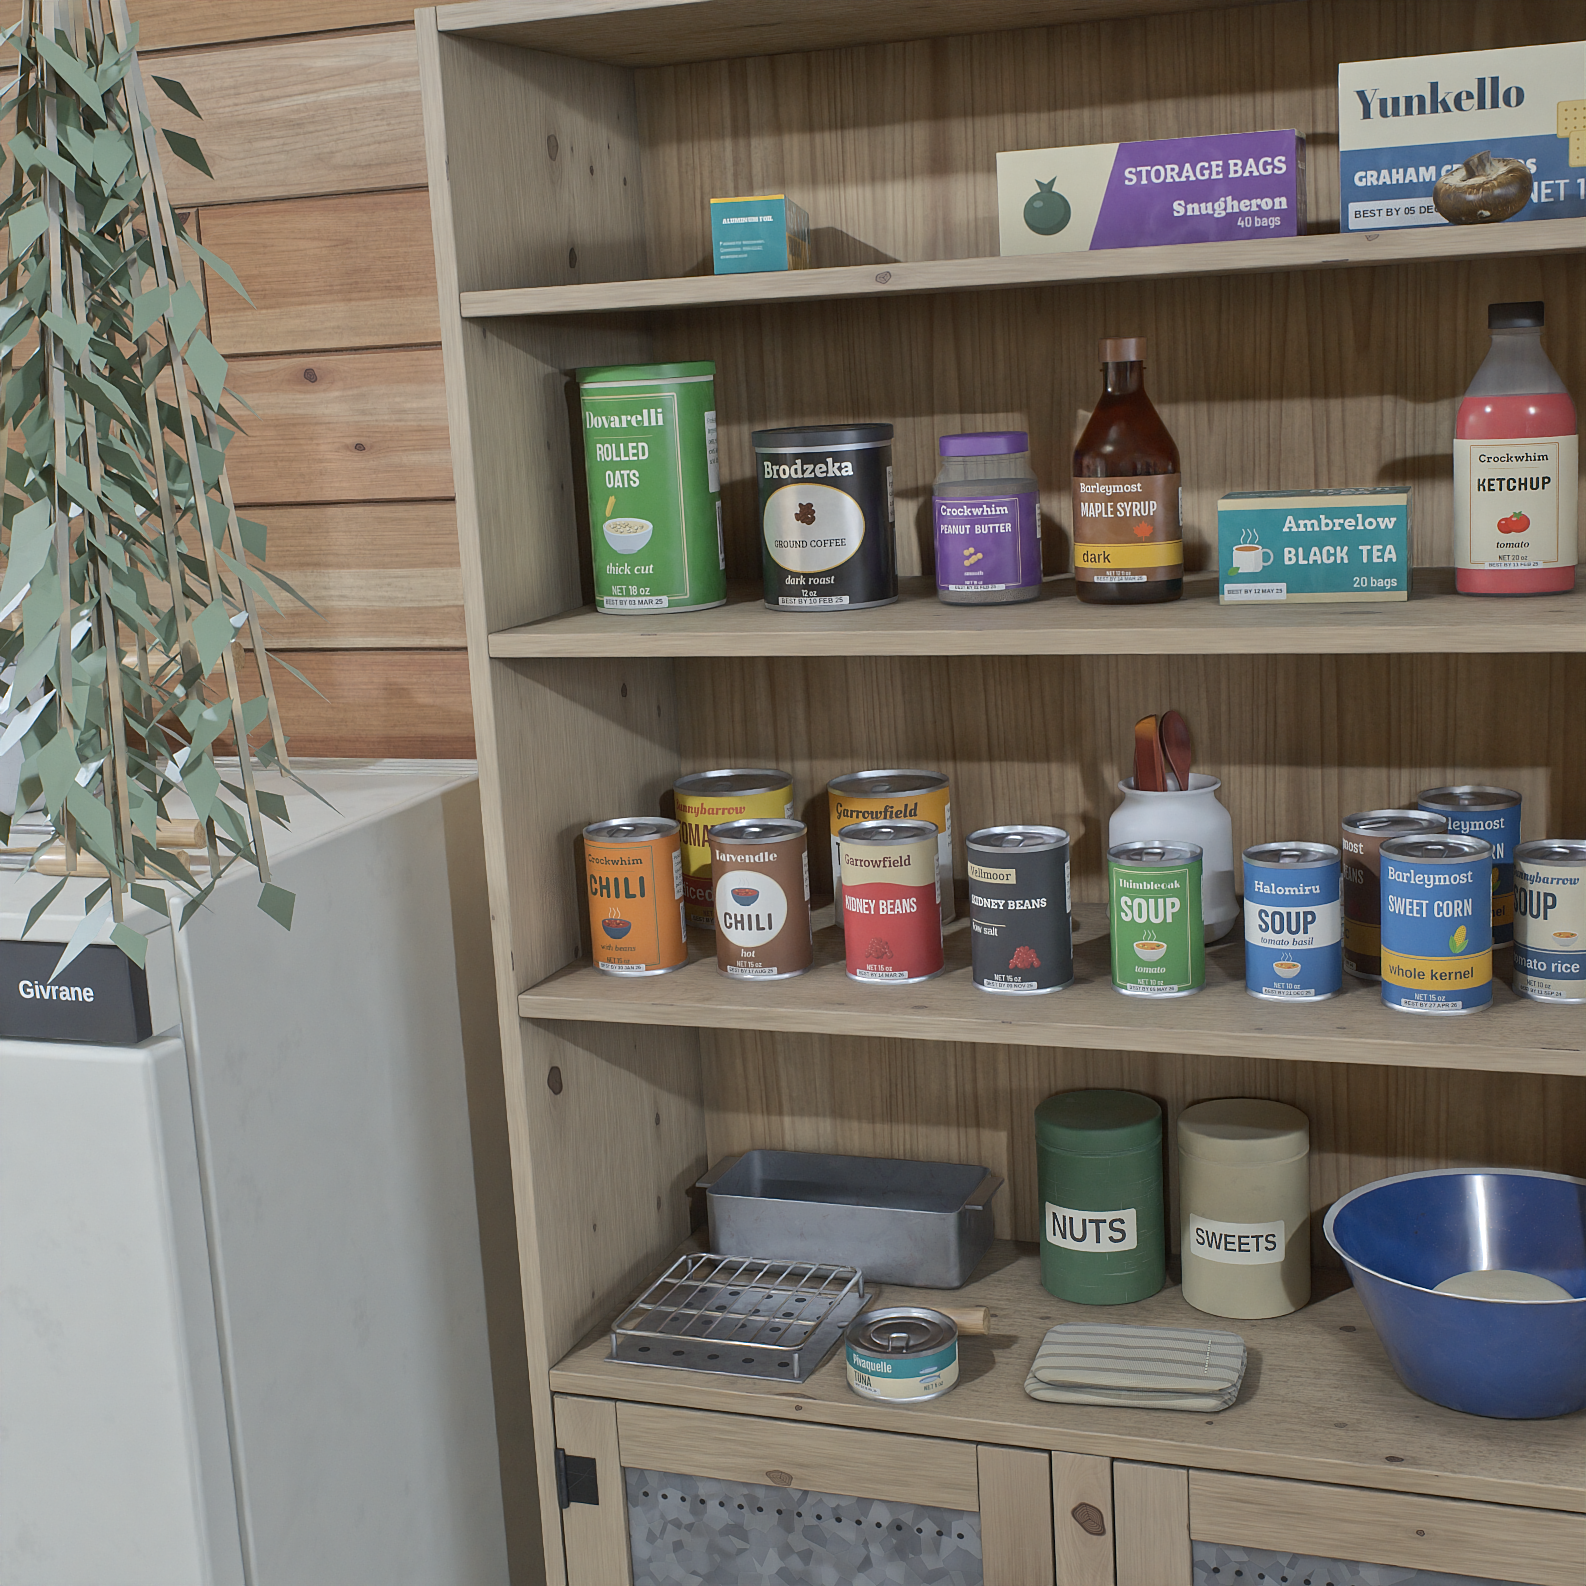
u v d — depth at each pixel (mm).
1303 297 1830
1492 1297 1735
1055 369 1910
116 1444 1668
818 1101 2120
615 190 1954
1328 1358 1811
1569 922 1623
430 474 2146
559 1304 1888
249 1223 1705
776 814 1965
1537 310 1597
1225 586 1672
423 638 2184
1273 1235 1874
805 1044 2113
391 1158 1892
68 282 438
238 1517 1715
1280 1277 1883
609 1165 1972
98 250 435
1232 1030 1619
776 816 1966
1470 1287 1755
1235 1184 1867
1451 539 1828
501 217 1768
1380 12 1769
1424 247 1469
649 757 2036
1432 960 1618
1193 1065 1988
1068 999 1714
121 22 429
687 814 1968
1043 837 1754
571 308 1679
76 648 460
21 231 417
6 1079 1636
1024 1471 1739
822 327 1972
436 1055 1958
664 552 1805
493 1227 2057
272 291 2166
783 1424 1804
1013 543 1736
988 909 1729
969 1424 1747
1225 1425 1713
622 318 1970
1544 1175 1849
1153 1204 1931
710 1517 1852
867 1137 2110
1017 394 1925
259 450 2204
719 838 1802
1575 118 1541
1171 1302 1929
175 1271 1624
